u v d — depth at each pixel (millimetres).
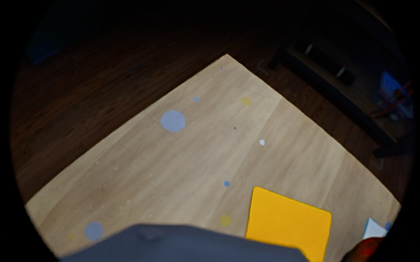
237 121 225
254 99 247
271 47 1706
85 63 1241
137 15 1585
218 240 65
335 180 213
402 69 2269
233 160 201
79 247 136
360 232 187
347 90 1271
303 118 248
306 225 180
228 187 186
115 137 188
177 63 1390
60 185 156
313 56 1306
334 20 2352
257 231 169
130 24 1511
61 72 1170
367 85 1367
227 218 172
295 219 181
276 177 201
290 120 242
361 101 1250
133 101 1172
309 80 1592
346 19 2497
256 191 188
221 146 206
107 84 1194
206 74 251
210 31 1647
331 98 1543
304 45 1305
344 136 1372
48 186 153
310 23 1540
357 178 220
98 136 1025
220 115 225
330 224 186
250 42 1679
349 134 1393
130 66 1298
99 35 1391
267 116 237
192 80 242
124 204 161
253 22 1856
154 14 1631
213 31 1655
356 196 208
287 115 245
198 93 234
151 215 162
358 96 1269
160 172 181
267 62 1590
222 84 248
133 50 1375
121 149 184
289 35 1254
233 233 167
